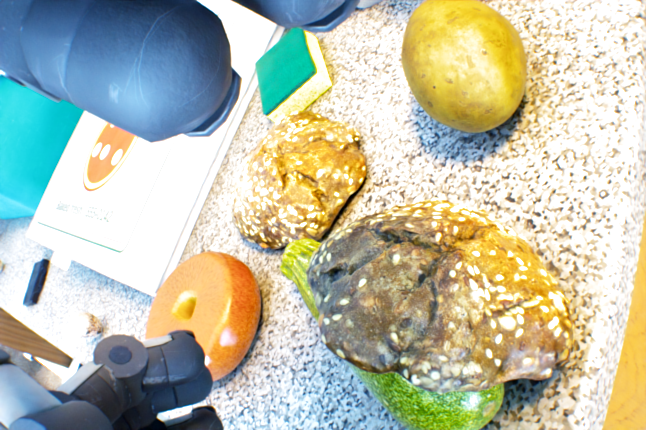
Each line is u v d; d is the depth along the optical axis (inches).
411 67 12.22
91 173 25.43
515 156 12.48
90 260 21.42
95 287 24.27
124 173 22.57
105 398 9.01
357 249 9.57
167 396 10.96
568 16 12.96
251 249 17.61
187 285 16.38
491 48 11.25
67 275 27.20
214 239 19.24
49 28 3.16
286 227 15.34
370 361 8.64
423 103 12.52
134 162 22.31
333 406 13.00
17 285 32.66
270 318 15.72
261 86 19.56
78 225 23.91
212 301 15.19
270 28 21.63
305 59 18.37
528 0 14.09
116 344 9.82
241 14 21.48
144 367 9.62
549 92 12.51
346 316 8.91
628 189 10.39
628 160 10.57
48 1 3.16
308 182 15.27
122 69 3.10
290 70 18.69
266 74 19.68
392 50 17.07
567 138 11.72
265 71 19.82
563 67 12.50
